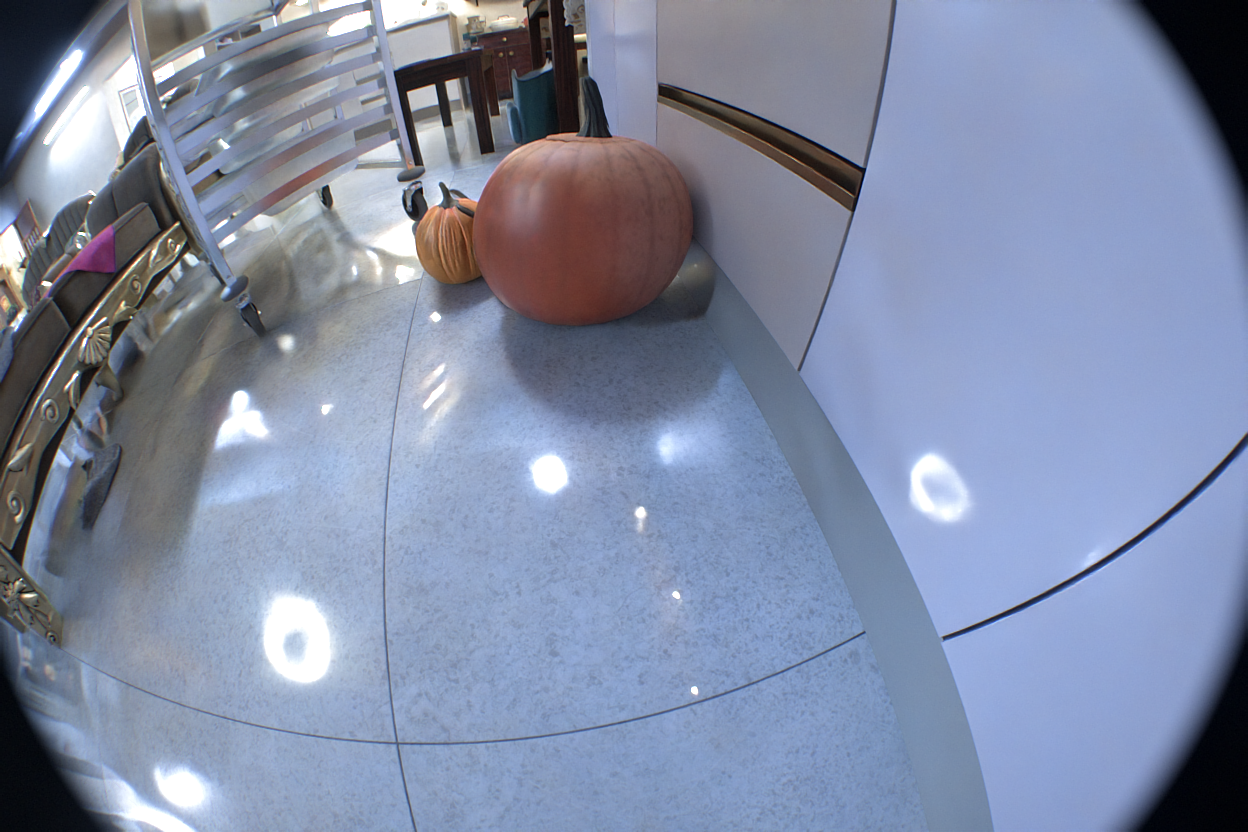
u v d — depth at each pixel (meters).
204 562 0.365
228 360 0.652
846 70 0.193
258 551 0.389
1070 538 0.116
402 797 0.234
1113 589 0.081
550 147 0.420
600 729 0.296
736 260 0.468
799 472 0.443
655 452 0.484
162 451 0.491
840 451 0.357
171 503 0.419
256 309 0.645
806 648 0.332
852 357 0.304
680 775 0.265
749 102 0.325
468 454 0.488
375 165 0.866
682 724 0.297
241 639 0.309
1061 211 0.095
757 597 0.371
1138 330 0.068
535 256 0.443
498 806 0.242
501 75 2.370
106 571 0.300
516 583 0.388
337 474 0.469
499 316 0.657
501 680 0.325
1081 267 0.094
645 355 0.586
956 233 0.169
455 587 0.383
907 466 0.258
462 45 2.288
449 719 0.295
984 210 0.143
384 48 0.558
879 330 0.264
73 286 0.346
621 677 0.328
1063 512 0.122
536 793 0.254
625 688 0.321
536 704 0.311
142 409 0.576
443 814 0.229
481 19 2.143
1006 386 0.160
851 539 0.354
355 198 1.220
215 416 0.545
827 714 0.286
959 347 0.191
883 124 0.188
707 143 0.443
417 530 0.423
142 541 0.362
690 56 0.393
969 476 0.197
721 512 0.433
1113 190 0.060
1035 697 0.116
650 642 0.349
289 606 0.349
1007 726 0.131
